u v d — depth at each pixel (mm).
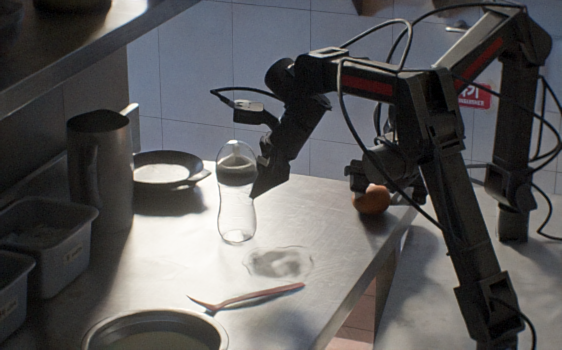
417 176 2184
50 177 2198
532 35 2083
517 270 2156
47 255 1905
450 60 2062
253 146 3923
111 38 1823
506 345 1806
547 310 2023
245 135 3919
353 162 2169
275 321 1884
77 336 1843
